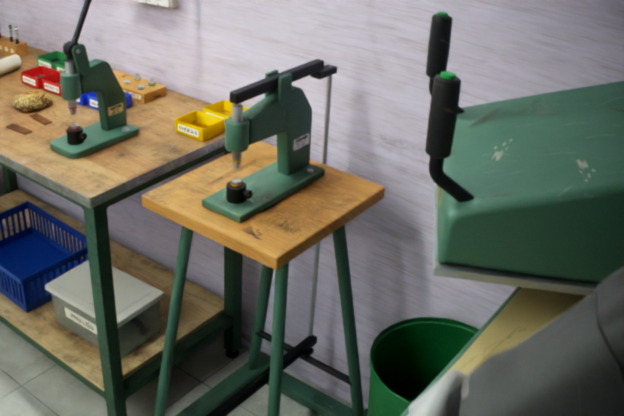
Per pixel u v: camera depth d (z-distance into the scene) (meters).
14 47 2.479
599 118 1.007
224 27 1.992
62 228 2.535
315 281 2.013
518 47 1.475
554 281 0.924
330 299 2.137
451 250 0.935
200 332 2.269
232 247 1.525
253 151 1.857
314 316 2.208
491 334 0.967
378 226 1.918
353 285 2.057
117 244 2.659
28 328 2.246
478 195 0.923
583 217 0.870
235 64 2.020
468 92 1.597
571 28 1.380
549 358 0.269
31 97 2.069
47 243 2.652
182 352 2.192
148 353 2.163
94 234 1.749
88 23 2.364
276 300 1.605
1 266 2.298
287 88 1.570
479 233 0.914
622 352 0.245
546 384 0.263
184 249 1.755
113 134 1.894
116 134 1.894
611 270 0.896
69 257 2.352
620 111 1.007
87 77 1.789
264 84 1.525
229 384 2.270
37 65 2.407
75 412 2.199
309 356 2.116
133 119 2.024
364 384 2.180
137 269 2.528
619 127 0.965
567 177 0.893
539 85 1.477
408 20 1.622
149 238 2.600
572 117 1.036
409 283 1.923
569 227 0.881
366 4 1.677
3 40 2.536
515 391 0.271
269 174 1.711
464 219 0.909
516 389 0.272
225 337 2.401
